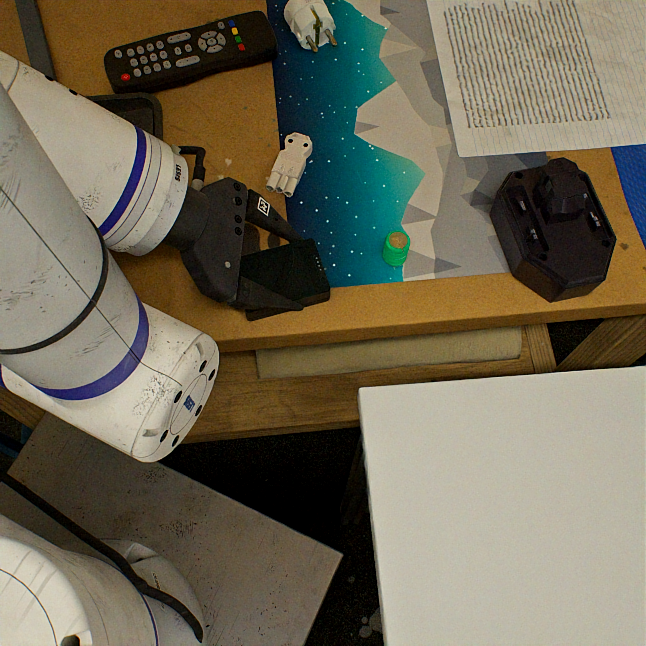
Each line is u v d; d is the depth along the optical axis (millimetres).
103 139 508
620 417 659
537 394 667
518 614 592
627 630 588
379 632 1320
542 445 648
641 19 855
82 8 854
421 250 728
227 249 619
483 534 617
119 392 443
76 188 503
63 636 369
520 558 609
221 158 772
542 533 617
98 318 364
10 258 276
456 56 828
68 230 307
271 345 715
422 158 773
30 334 330
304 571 650
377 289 712
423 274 717
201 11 854
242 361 1285
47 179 284
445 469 638
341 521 1356
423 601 595
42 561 386
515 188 701
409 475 636
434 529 618
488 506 626
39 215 279
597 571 606
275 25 845
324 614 1331
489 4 861
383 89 809
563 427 654
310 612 636
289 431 1282
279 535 662
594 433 653
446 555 610
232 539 660
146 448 460
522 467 640
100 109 523
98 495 675
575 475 637
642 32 847
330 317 699
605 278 668
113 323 383
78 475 682
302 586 645
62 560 414
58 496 674
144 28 843
